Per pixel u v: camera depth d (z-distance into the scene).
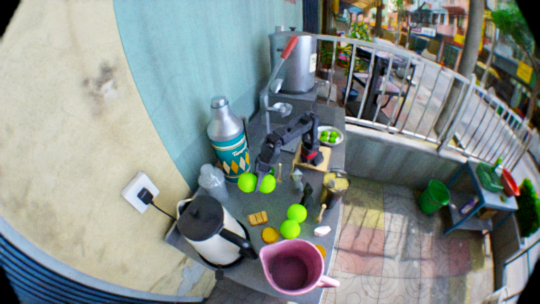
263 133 0.840
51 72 0.102
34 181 0.096
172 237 0.469
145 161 0.386
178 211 0.361
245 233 0.506
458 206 0.923
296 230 0.470
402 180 1.360
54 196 0.142
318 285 0.343
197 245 0.322
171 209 0.508
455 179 0.975
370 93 1.564
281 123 0.964
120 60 0.245
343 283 0.872
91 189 0.236
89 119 0.216
